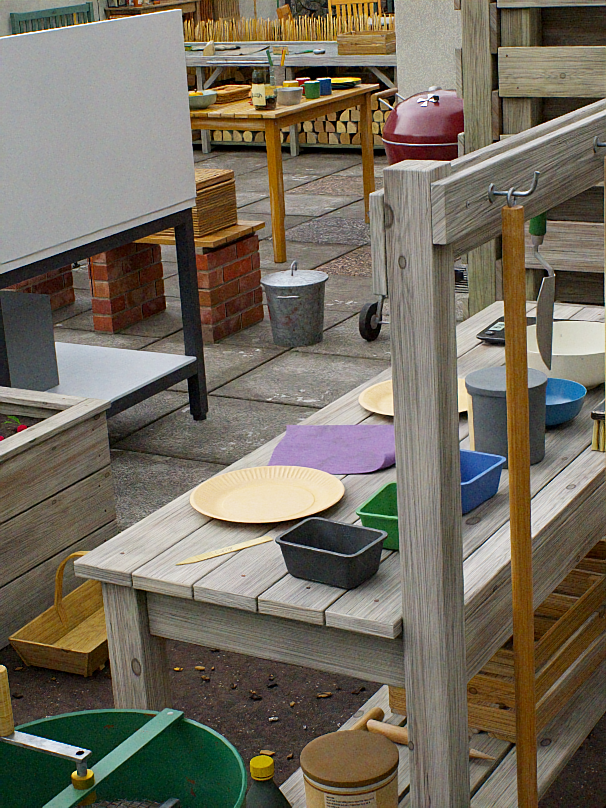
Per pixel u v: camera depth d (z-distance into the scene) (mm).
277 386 5786
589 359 2675
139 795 2011
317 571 2035
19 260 4498
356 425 2645
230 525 2257
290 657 2074
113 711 1977
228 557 2148
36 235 4543
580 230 4730
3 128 4371
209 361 6160
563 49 4589
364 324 6229
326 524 2108
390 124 6041
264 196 9512
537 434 2406
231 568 2111
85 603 3951
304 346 6279
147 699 2205
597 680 2842
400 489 1883
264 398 5656
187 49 11472
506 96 4721
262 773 2211
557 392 2648
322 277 6252
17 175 4443
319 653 2047
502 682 2627
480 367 2925
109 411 4972
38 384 5061
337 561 2006
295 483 2397
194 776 1963
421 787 2003
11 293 5112
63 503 3994
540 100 4773
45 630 3804
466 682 1989
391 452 2447
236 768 1862
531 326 2861
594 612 2854
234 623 2105
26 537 3879
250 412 5513
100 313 6633
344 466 2459
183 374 5320
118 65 4800
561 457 2443
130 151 4899
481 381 2413
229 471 2471
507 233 1841
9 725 1831
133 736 1897
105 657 3712
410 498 1880
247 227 6472
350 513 2273
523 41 4665
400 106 6041
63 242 4656
